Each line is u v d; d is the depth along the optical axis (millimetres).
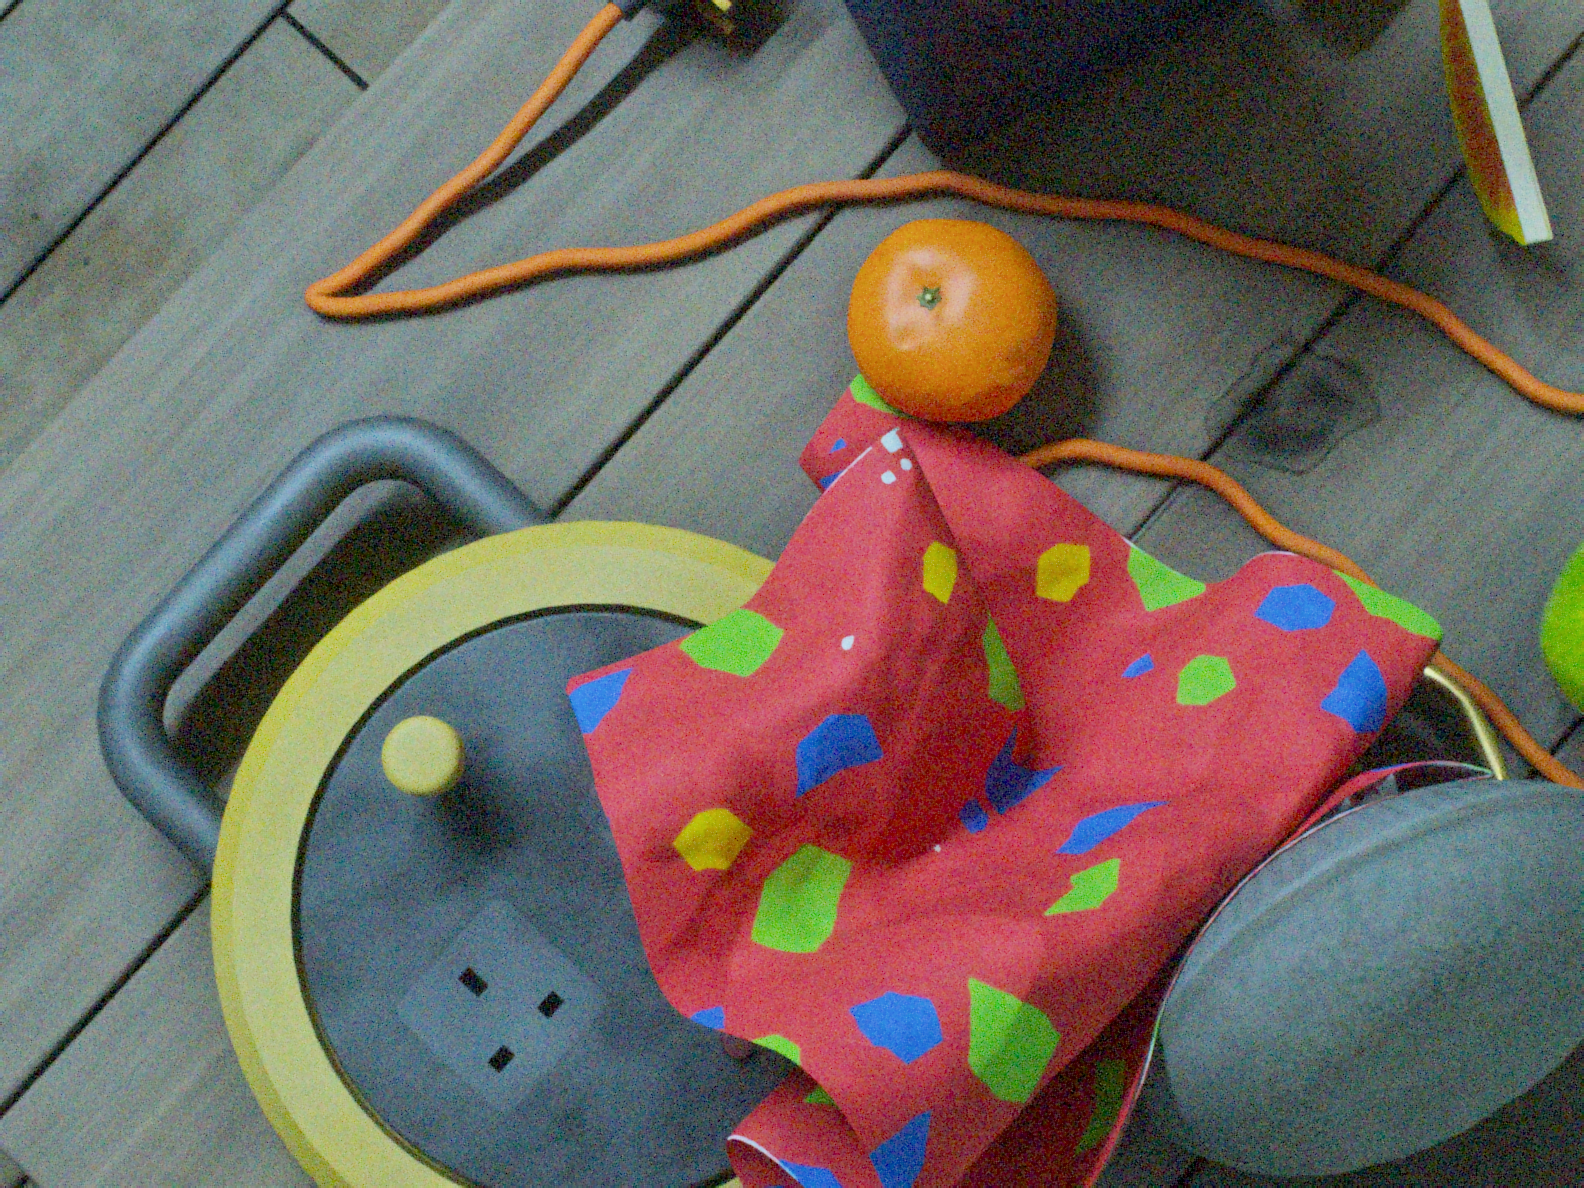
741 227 870
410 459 822
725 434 867
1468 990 716
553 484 866
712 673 756
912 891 758
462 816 779
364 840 778
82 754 857
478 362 872
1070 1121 752
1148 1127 836
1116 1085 742
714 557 791
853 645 739
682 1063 769
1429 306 862
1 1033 846
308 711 783
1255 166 876
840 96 881
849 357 870
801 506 864
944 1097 683
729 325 877
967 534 843
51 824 854
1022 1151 758
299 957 784
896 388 834
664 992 711
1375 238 872
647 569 787
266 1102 776
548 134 881
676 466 866
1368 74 879
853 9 855
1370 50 880
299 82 1777
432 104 883
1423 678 835
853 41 884
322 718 783
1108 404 866
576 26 886
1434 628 803
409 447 822
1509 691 852
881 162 885
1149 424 865
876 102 881
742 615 779
